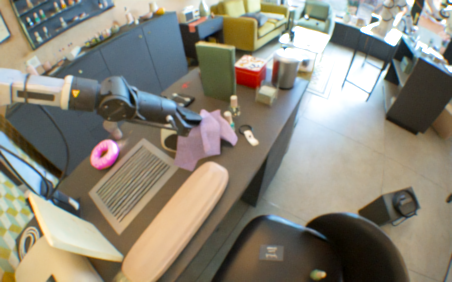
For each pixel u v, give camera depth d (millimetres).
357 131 1473
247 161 483
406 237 813
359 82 1998
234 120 584
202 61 559
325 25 2227
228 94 612
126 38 1217
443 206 851
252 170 465
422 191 993
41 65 881
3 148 169
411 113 1269
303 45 1750
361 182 1153
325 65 2263
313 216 1050
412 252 731
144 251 290
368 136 1425
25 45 749
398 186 1073
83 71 1041
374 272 314
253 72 630
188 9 1827
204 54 533
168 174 470
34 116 829
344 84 1886
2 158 180
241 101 643
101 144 510
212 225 380
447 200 844
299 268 506
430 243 717
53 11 807
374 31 1324
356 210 1026
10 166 187
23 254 281
